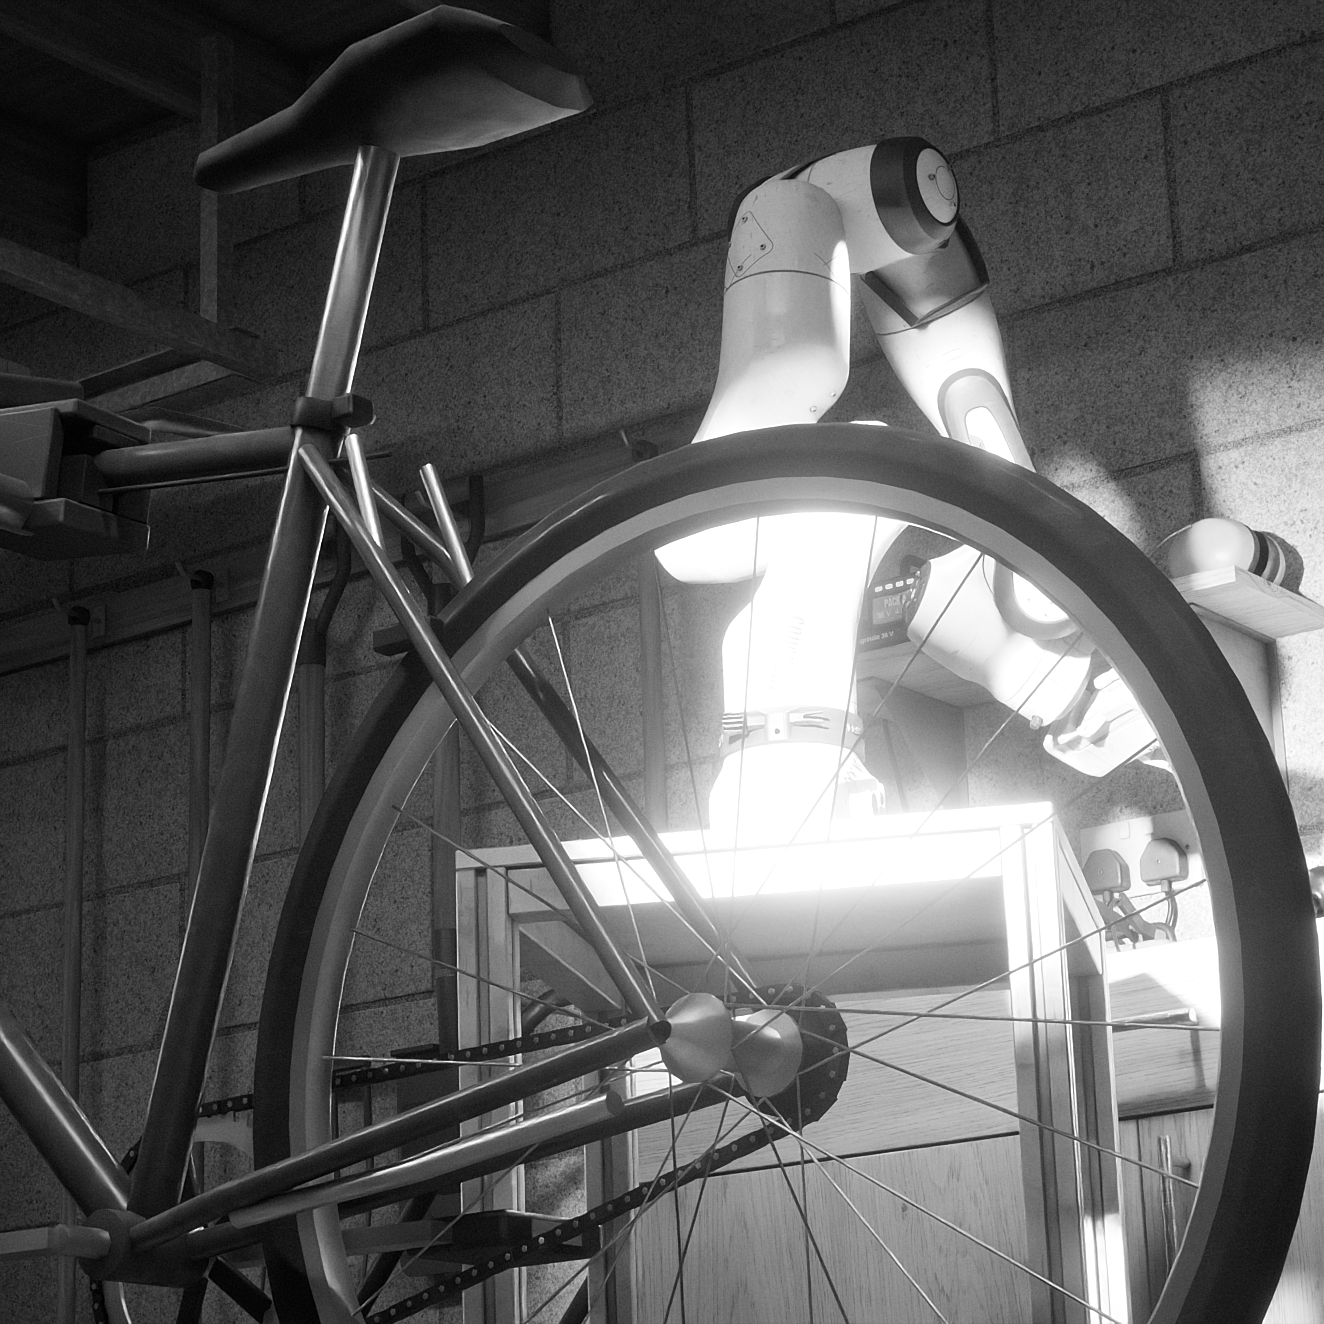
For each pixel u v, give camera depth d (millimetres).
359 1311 1956
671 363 4349
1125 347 3938
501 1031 2612
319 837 2036
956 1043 3192
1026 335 4025
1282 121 3875
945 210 3038
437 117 2126
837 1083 1852
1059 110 4065
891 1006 3244
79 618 4826
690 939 2934
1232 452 3824
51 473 2220
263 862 4603
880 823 2595
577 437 4419
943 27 4197
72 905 4706
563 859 1859
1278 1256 1619
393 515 2113
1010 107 4110
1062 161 4047
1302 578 3738
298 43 4831
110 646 4870
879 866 2588
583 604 4353
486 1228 2028
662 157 4431
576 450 4416
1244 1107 1635
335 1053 4450
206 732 4628
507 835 4349
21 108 5000
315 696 4512
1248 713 1690
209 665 4660
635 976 1806
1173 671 1707
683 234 4382
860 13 4282
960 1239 3145
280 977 2031
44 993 4807
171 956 4673
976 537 1804
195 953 2081
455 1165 1869
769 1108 1876
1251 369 3831
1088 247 3998
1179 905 3743
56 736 4904
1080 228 4010
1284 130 3871
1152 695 1718
